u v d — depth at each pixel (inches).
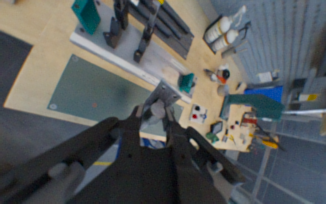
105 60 8.34
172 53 12.51
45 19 9.00
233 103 20.52
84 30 6.95
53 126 28.43
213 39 14.90
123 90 9.76
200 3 14.12
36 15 8.60
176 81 12.81
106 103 9.02
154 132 12.47
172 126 3.04
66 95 7.21
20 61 22.77
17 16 7.93
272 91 22.66
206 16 15.39
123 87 9.72
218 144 23.66
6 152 23.04
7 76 21.82
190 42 13.60
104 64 8.52
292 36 12.66
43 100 6.50
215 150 2.42
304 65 15.78
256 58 18.91
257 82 27.19
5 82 21.75
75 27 6.95
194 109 16.12
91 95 8.23
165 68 11.65
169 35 11.03
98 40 7.58
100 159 37.74
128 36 8.84
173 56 12.66
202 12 14.73
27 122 24.91
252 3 11.23
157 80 11.27
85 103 8.04
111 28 7.17
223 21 11.91
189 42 13.61
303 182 51.41
